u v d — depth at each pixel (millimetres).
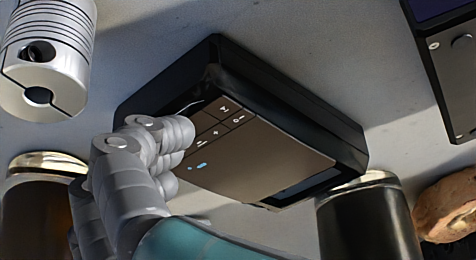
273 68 198
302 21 180
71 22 144
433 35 143
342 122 228
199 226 92
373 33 189
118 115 207
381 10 178
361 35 190
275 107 189
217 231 93
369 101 233
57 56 134
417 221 335
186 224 92
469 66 162
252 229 375
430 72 165
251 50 193
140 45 184
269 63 201
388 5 175
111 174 111
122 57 188
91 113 219
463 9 137
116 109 215
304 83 215
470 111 195
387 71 212
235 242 89
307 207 346
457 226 340
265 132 193
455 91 177
